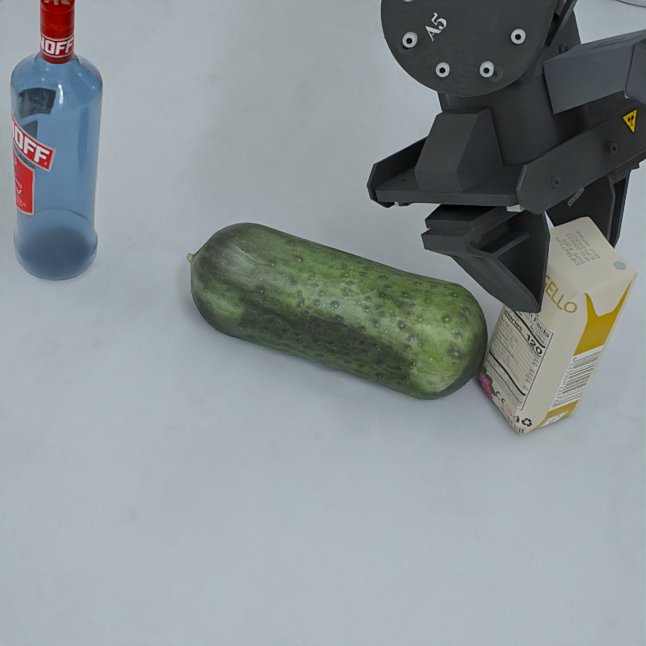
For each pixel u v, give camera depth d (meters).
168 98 0.795
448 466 0.659
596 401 0.698
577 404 0.672
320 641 0.591
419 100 0.827
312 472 0.645
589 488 0.663
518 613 0.614
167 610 0.589
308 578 0.609
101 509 0.616
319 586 0.607
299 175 0.771
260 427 0.657
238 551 0.613
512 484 0.658
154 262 0.714
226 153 0.773
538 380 0.645
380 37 0.860
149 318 0.689
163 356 0.676
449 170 0.576
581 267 0.610
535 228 0.600
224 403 0.663
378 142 0.798
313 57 0.838
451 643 0.599
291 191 0.762
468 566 0.625
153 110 0.787
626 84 0.537
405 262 0.740
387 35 0.521
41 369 0.660
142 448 0.640
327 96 0.817
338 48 0.847
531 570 0.629
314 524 0.627
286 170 0.772
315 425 0.663
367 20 0.869
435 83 0.524
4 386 0.650
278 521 0.626
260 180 0.764
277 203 0.754
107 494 0.621
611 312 0.619
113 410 0.651
